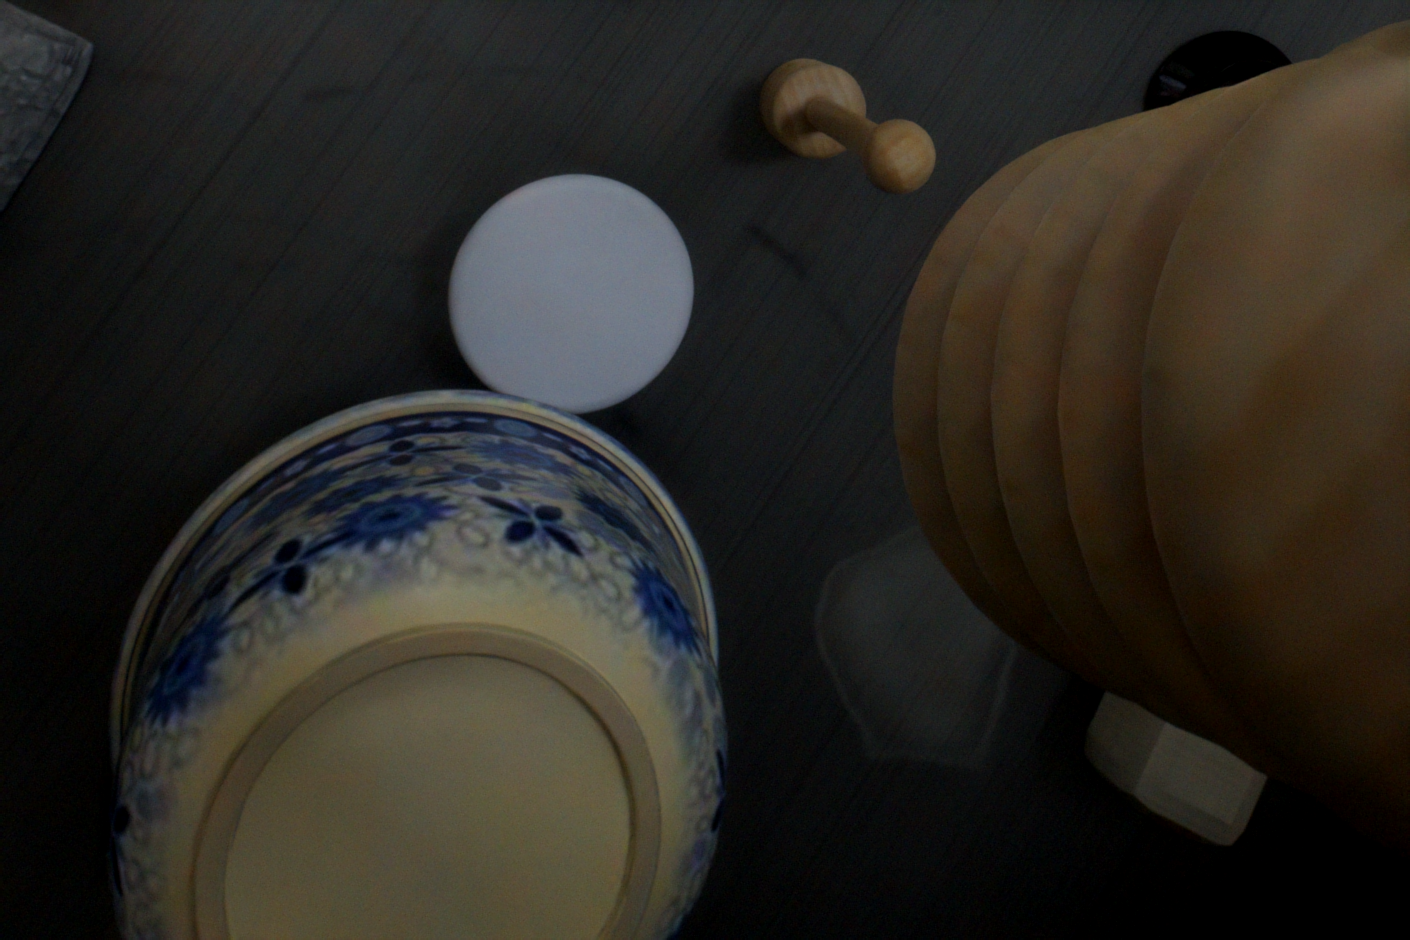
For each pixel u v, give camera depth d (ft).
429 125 1.123
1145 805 1.125
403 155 1.119
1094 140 0.177
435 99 1.124
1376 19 1.310
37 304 1.062
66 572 1.069
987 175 1.227
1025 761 1.242
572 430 1.070
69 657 1.070
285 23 1.099
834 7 1.195
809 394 1.195
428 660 0.804
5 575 1.060
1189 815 1.130
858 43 1.200
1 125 1.014
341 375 1.111
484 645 0.803
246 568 0.846
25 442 1.062
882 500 1.210
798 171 1.190
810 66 1.109
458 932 0.800
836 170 1.198
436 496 0.872
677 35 1.166
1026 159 0.194
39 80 1.020
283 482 0.972
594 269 1.077
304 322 1.105
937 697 1.223
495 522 0.858
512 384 1.066
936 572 1.222
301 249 1.103
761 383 1.186
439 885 0.798
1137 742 1.141
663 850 0.842
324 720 0.786
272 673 0.789
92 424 1.072
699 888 0.879
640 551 0.914
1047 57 1.238
